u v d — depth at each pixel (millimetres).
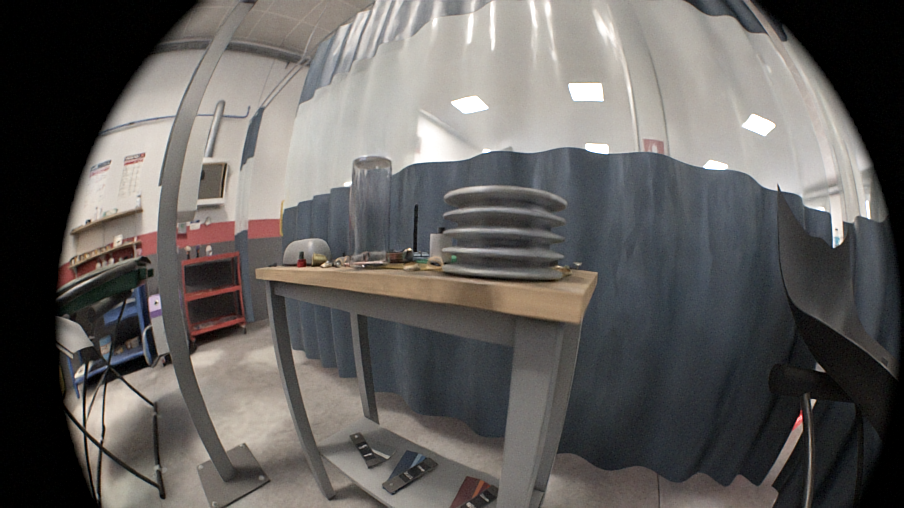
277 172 2450
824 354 145
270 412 1102
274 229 2666
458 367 1001
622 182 599
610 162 605
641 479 830
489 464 985
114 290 274
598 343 743
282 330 553
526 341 245
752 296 465
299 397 612
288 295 475
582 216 659
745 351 515
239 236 2036
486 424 941
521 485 286
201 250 1785
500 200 236
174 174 318
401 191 912
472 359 926
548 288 208
